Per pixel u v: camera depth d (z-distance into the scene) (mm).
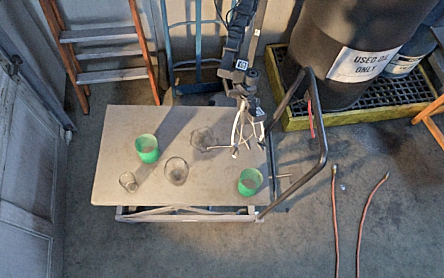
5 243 1174
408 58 1943
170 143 1317
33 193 1436
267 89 2209
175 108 1395
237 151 1101
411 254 1756
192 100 2126
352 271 1698
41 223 1451
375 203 1878
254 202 1224
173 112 1385
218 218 1598
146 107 1389
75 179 1842
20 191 1325
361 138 2074
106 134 1319
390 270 1711
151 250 1690
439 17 1661
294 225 1793
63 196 1750
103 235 1710
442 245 1788
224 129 1362
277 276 1666
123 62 2164
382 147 2053
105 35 1583
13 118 1342
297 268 1690
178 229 1748
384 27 1346
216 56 2264
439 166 2014
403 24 1340
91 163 1892
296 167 1669
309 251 1733
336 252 1730
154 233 1731
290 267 1690
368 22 1339
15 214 1243
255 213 1696
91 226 1728
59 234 1633
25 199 1358
